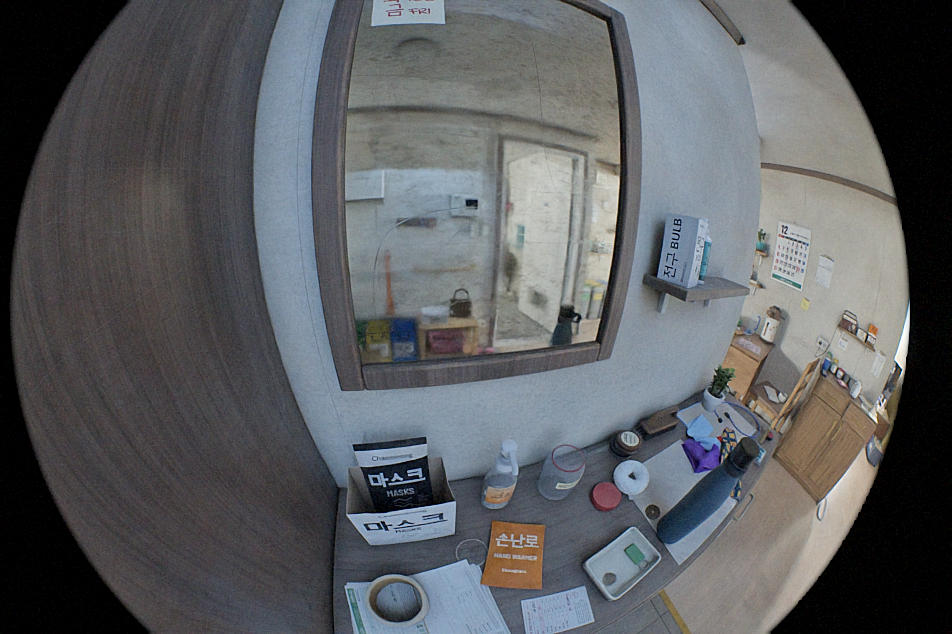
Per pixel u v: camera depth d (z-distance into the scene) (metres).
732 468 0.173
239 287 0.204
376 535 0.284
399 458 0.331
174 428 0.090
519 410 0.415
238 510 0.125
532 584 0.233
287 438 0.266
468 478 0.468
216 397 0.149
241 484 0.145
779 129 0.415
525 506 0.389
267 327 0.262
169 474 0.068
